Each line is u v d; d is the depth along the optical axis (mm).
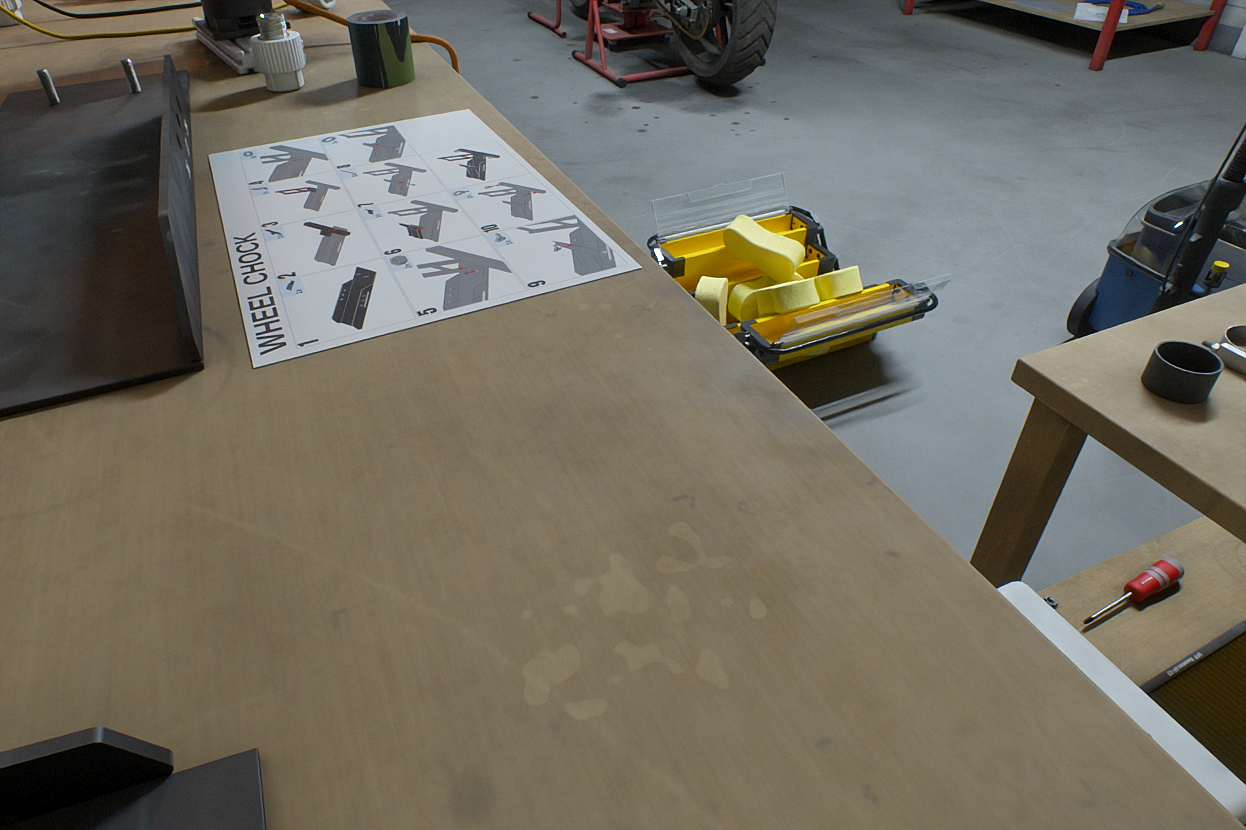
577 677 215
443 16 4726
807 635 223
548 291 378
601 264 398
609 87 3524
